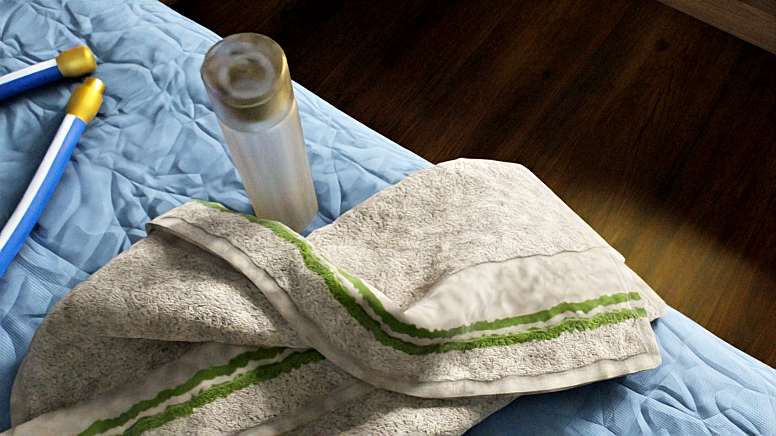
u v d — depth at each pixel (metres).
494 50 1.243
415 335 0.297
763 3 1.181
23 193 0.387
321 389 0.318
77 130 0.396
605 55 1.236
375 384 0.313
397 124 1.160
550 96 1.189
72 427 0.312
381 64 1.227
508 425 0.324
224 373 0.312
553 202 0.394
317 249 0.355
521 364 0.321
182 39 0.452
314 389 0.318
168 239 0.346
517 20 1.280
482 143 1.140
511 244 0.340
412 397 0.319
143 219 0.379
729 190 1.092
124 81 0.430
